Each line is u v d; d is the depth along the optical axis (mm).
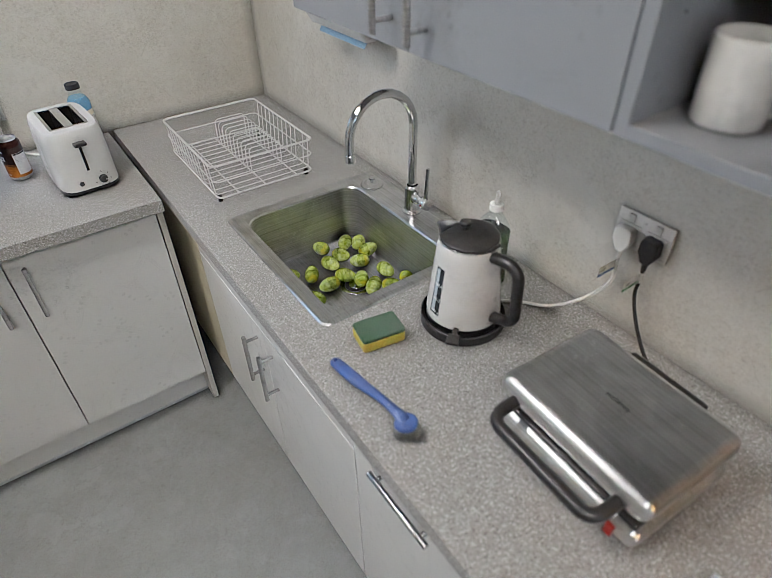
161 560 1713
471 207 1448
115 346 1828
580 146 1094
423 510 866
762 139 601
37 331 1761
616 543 822
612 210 1089
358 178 1706
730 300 958
